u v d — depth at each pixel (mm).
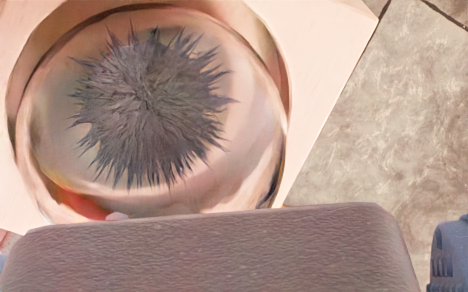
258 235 93
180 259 90
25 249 94
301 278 86
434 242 166
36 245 94
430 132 1596
